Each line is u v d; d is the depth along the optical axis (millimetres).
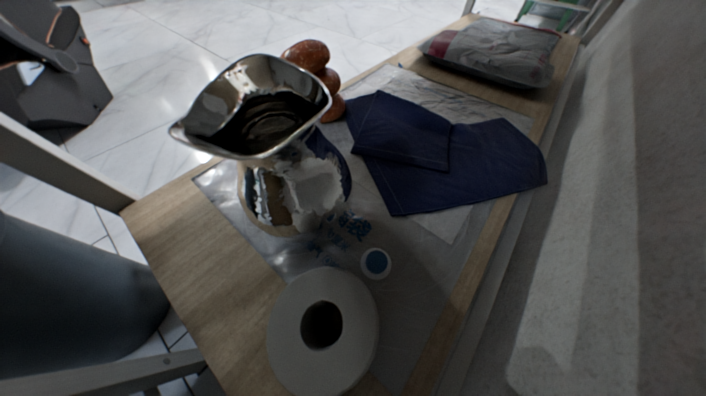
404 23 1541
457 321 252
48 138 715
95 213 544
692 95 262
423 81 605
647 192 237
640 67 435
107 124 767
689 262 162
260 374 218
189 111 162
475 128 469
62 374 187
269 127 248
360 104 515
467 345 250
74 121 708
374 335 167
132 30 1362
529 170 400
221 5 1741
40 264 236
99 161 655
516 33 856
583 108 598
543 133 508
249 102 208
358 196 357
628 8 824
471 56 587
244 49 1197
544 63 563
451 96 561
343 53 1190
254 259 290
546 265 319
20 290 215
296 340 165
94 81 802
